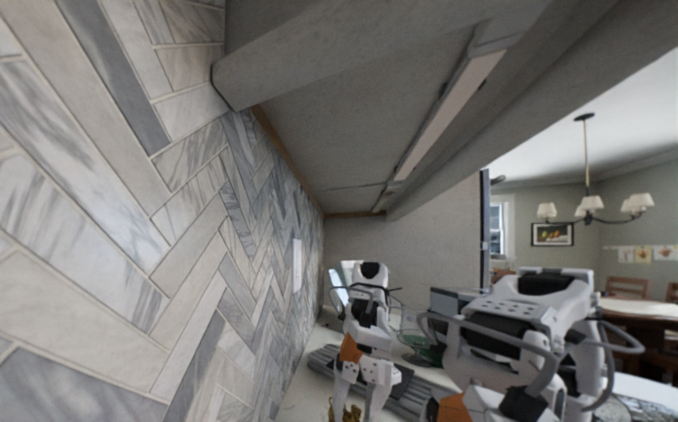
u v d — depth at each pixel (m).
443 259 0.828
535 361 0.133
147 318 0.116
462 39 0.171
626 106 1.708
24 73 0.068
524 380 0.134
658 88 1.471
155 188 0.120
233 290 0.206
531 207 3.741
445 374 0.458
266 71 0.154
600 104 1.720
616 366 1.870
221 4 0.180
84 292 0.088
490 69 0.183
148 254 0.117
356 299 0.327
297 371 0.475
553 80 0.162
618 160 2.736
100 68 0.091
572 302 0.164
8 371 0.066
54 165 0.077
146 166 0.115
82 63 0.085
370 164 0.440
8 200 0.066
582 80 0.146
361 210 0.938
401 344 0.614
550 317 0.147
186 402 0.145
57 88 0.077
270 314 0.309
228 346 0.198
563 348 0.142
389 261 0.925
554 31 0.156
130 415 0.106
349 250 1.010
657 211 2.563
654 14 0.097
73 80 0.082
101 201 0.093
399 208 0.689
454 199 0.811
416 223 0.875
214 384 0.176
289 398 0.386
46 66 0.074
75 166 0.084
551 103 0.173
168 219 0.130
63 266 0.080
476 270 0.776
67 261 0.082
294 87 0.170
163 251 0.126
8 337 0.067
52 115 0.076
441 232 0.832
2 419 0.064
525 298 0.183
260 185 0.269
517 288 0.217
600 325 0.181
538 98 0.177
